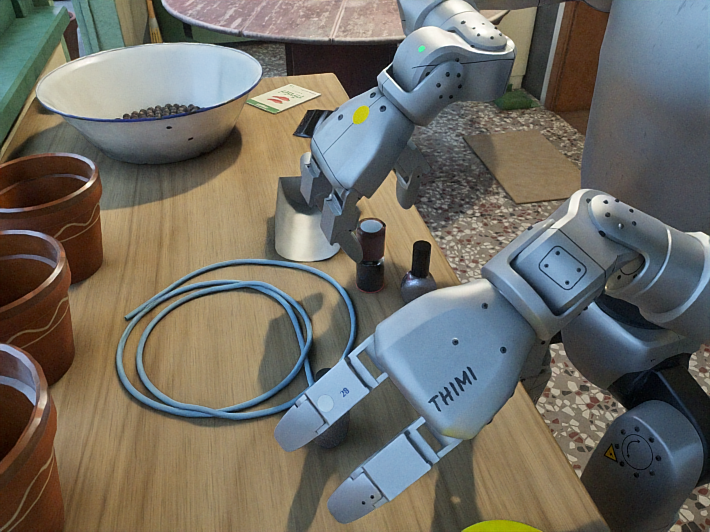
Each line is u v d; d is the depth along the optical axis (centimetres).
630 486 60.7
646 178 51.2
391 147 47.8
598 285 34.3
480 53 46.7
